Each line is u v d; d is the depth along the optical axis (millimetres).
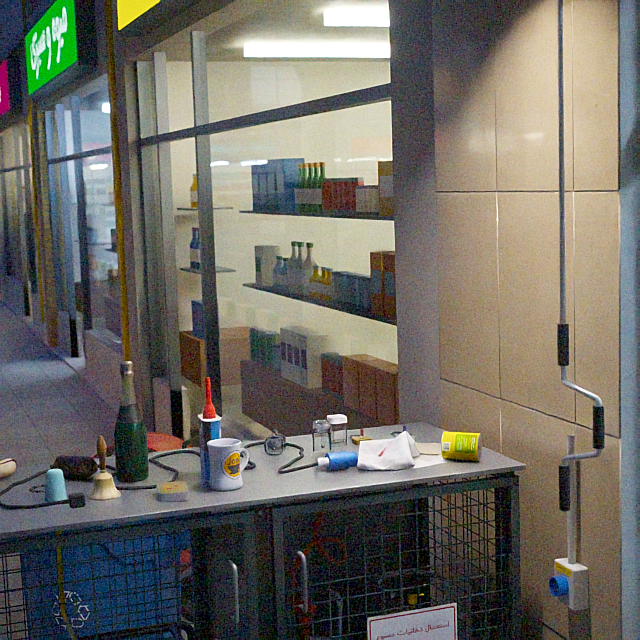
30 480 3187
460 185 3565
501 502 3210
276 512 2941
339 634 3313
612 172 2812
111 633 3379
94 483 2985
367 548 3740
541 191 3128
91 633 4103
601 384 2921
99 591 4084
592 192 2899
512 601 3208
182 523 2860
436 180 3719
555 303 3098
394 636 3087
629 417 2869
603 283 2882
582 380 3002
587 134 2900
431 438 3531
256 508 2952
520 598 3213
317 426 3352
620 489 2881
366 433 3631
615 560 2920
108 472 3247
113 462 3363
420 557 3767
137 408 3131
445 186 3662
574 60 2931
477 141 3443
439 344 3785
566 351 2785
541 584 3275
